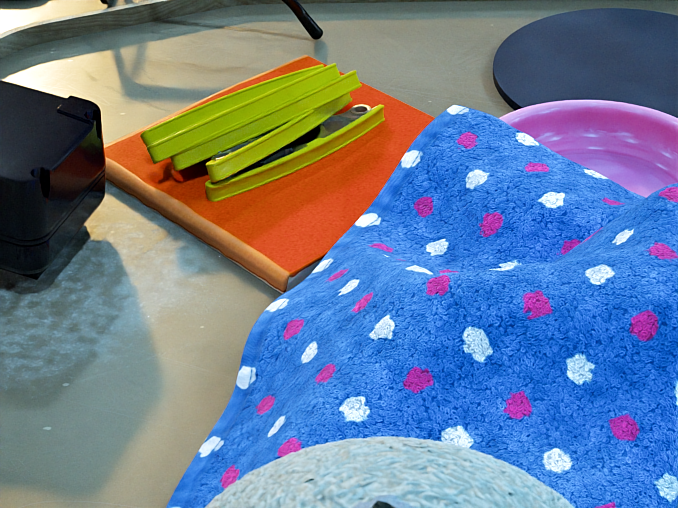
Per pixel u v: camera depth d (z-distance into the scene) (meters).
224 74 0.889
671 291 0.577
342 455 0.429
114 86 0.879
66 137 0.717
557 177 0.722
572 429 0.563
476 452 0.447
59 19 0.920
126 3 0.963
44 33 0.920
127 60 0.904
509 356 0.583
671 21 0.924
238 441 0.624
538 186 0.714
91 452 0.636
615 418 0.562
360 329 0.615
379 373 0.592
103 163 0.748
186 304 0.716
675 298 0.574
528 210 0.706
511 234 0.705
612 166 0.788
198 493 0.608
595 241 0.636
